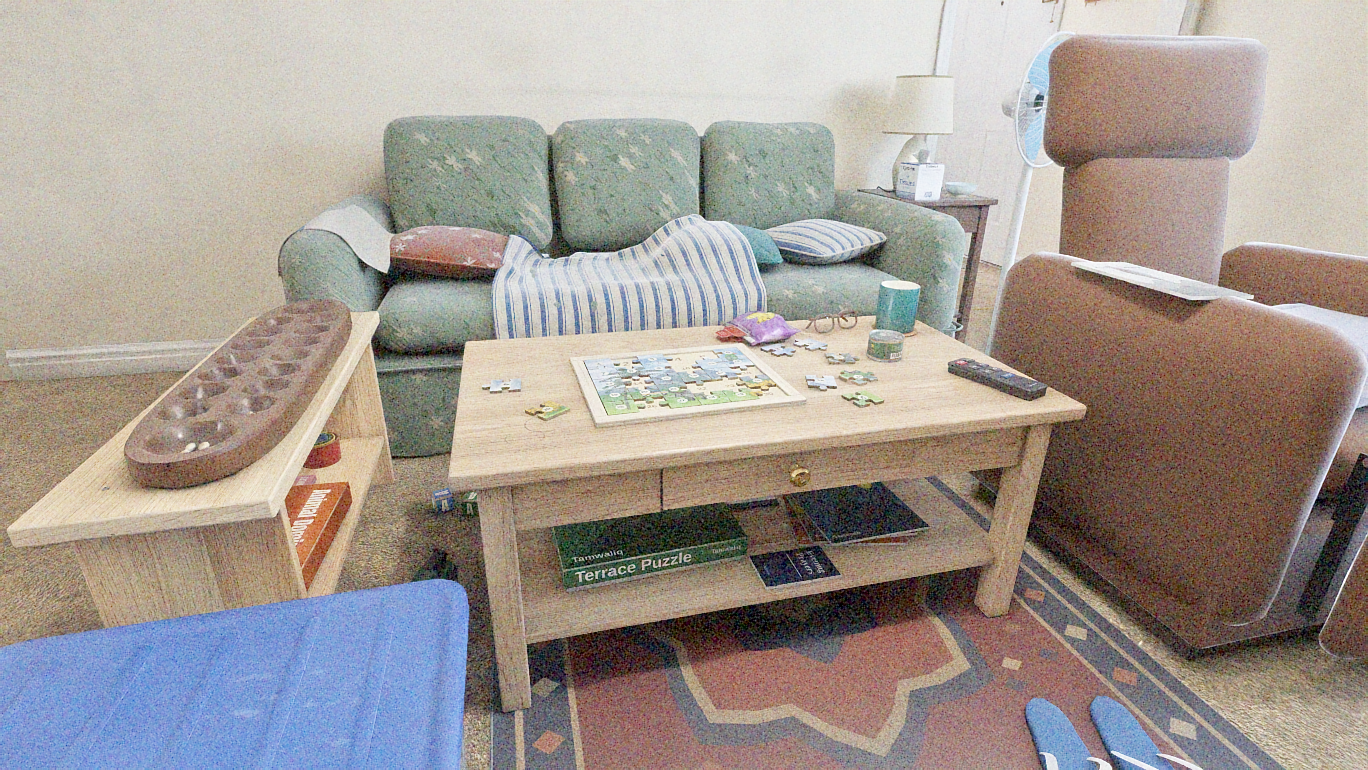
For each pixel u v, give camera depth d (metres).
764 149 2.335
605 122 2.236
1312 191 2.616
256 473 0.918
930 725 1.071
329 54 2.197
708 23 2.456
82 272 2.245
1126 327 1.231
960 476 1.814
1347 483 1.078
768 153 2.339
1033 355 1.447
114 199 2.194
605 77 2.433
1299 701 1.141
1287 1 2.649
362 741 0.690
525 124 2.154
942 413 1.079
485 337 1.772
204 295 2.360
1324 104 2.558
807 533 1.301
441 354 1.833
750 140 2.323
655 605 1.118
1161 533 1.196
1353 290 1.411
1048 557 1.490
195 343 2.403
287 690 0.748
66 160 2.127
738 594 1.147
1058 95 1.459
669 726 1.059
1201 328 1.108
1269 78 2.728
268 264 2.375
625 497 0.998
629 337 1.407
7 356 2.270
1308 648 1.255
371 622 0.850
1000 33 4.118
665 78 2.486
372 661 0.788
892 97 2.569
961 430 1.067
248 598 0.970
